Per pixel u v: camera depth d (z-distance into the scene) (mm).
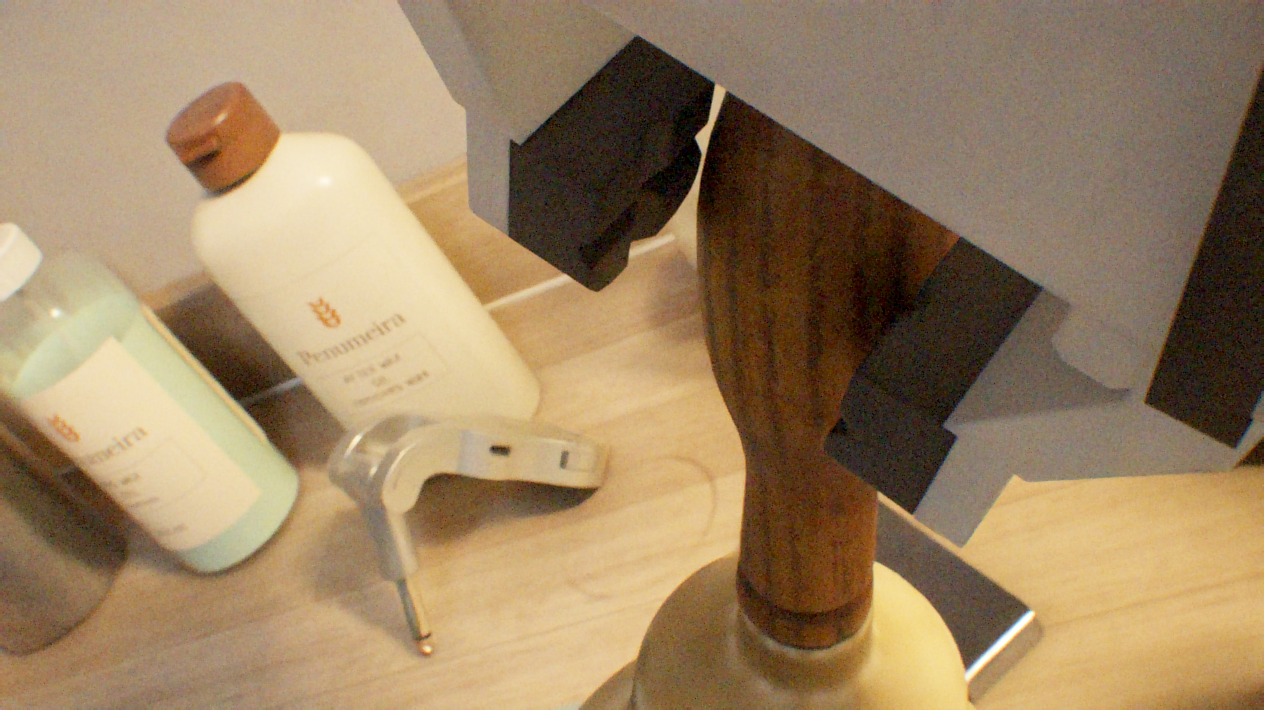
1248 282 68
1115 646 343
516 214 133
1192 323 73
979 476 114
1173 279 74
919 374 115
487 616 462
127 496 527
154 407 512
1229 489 357
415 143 567
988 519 388
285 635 508
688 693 189
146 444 513
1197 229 71
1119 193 72
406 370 497
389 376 498
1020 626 349
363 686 468
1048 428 103
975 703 351
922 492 121
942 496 119
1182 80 66
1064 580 363
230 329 615
